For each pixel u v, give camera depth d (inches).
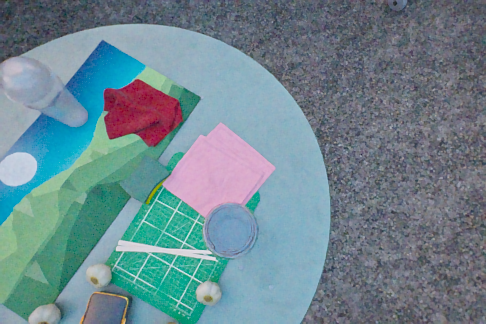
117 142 29.73
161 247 27.47
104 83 31.13
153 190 27.89
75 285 27.01
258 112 30.42
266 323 26.14
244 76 31.32
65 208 28.33
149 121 28.98
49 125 30.17
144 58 31.85
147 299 26.55
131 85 30.95
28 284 26.99
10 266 27.32
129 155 29.43
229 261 27.25
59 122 30.21
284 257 27.28
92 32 32.52
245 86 31.07
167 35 32.42
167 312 26.30
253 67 31.53
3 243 27.73
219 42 32.20
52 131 30.03
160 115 29.32
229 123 30.19
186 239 27.60
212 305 25.71
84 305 26.65
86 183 28.85
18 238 27.82
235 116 30.35
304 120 30.18
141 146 29.61
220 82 31.19
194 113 30.46
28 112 30.59
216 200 28.18
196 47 32.09
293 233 27.74
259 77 31.27
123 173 29.03
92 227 27.94
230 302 26.52
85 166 29.17
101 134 29.92
